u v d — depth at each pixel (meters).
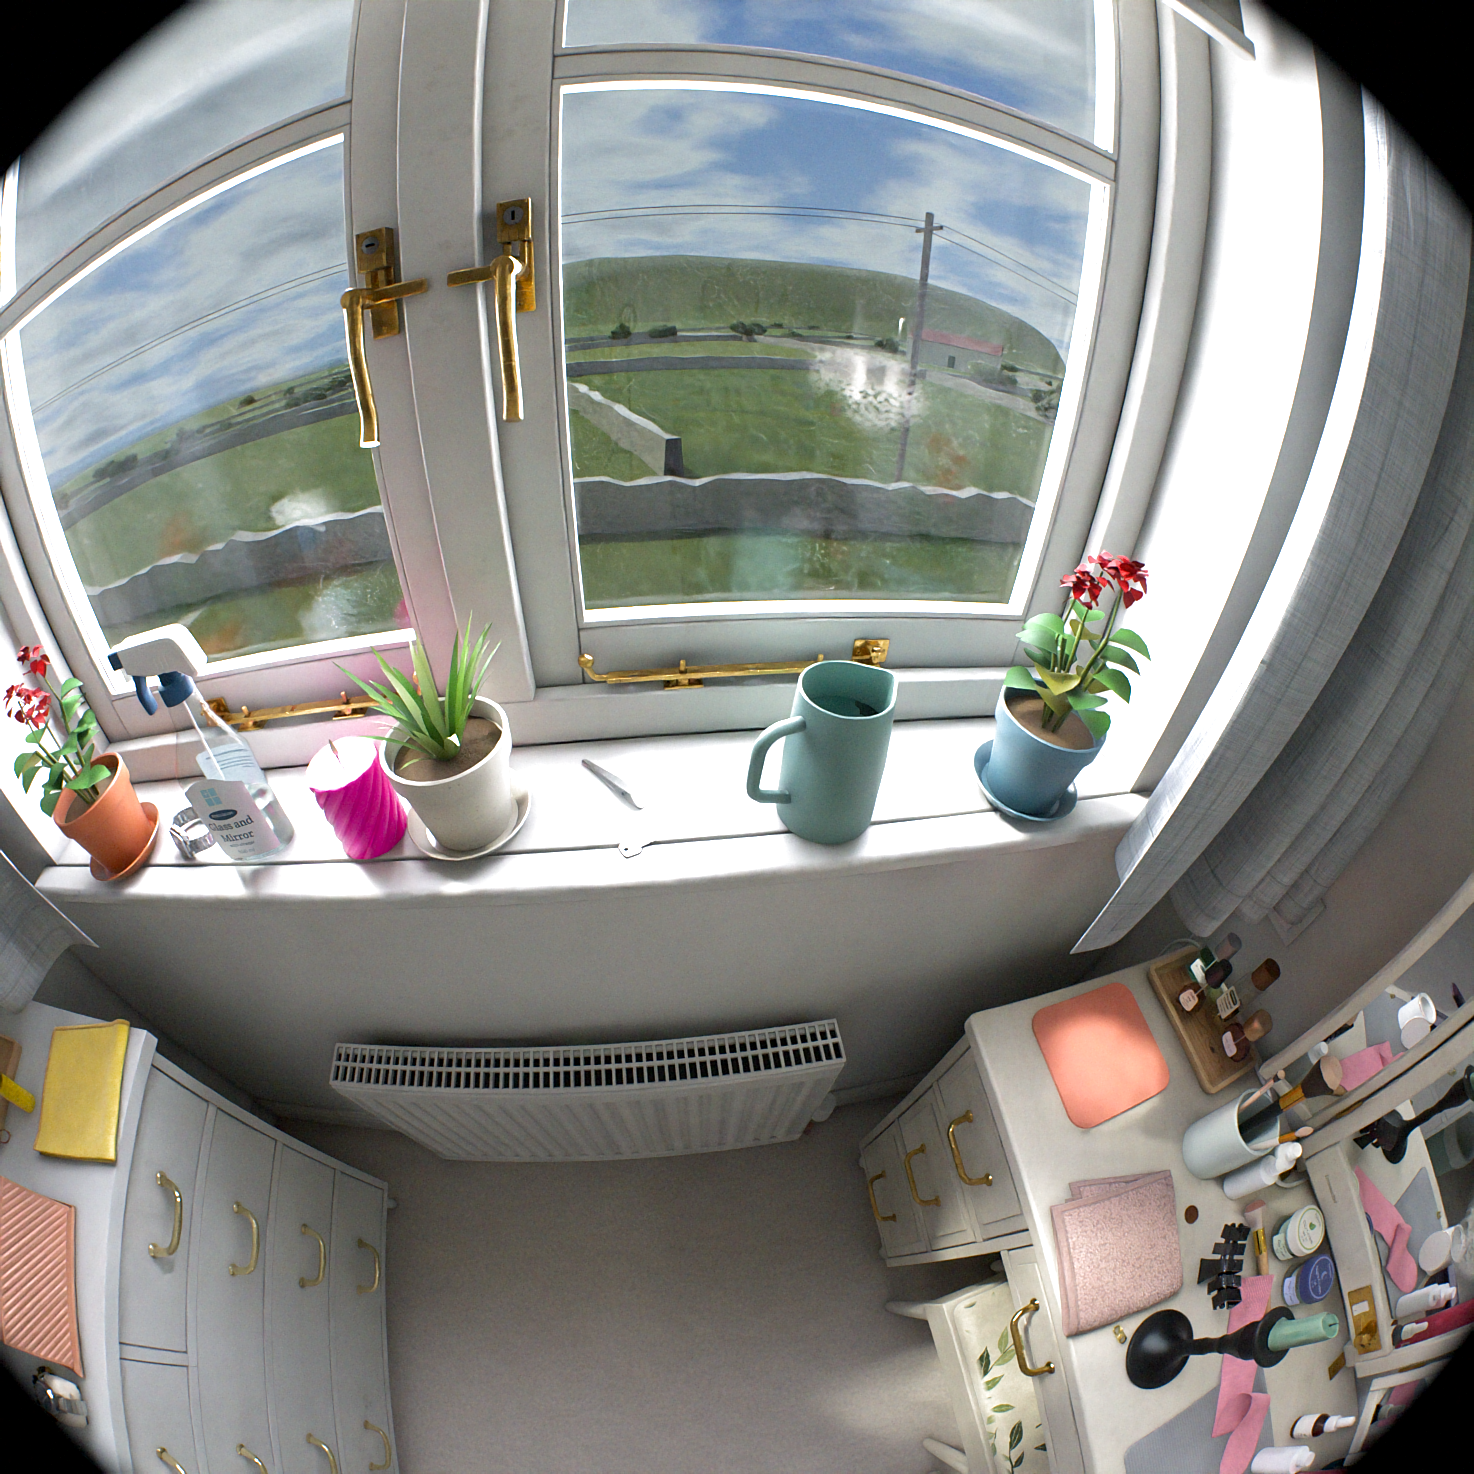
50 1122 0.285
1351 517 0.182
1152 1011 0.601
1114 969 0.892
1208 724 0.390
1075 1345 0.328
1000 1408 0.432
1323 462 0.231
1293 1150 0.359
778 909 0.623
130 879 0.430
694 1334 0.837
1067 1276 0.375
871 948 0.719
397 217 0.272
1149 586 0.518
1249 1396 0.196
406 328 0.320
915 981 0.817
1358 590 0.200
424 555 0.475
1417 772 0.333
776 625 0.584
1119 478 0.472
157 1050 0.722
